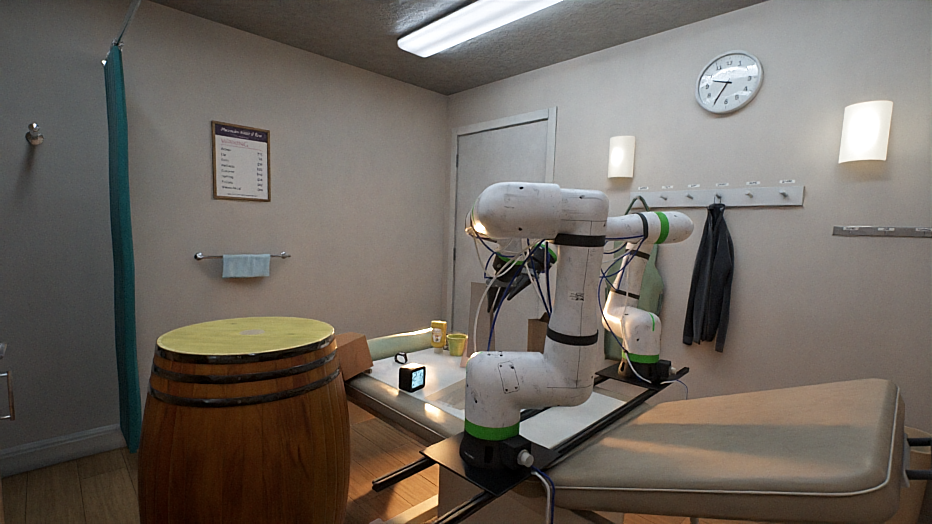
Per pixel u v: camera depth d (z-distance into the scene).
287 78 2.845
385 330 3.571
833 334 2.000
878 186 1.871
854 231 1.928
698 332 2.329
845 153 1.888
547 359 1.037
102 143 2.238
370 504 1.976
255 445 1.174
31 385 2.139
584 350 0.994
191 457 1.142
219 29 2.552
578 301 0.981
